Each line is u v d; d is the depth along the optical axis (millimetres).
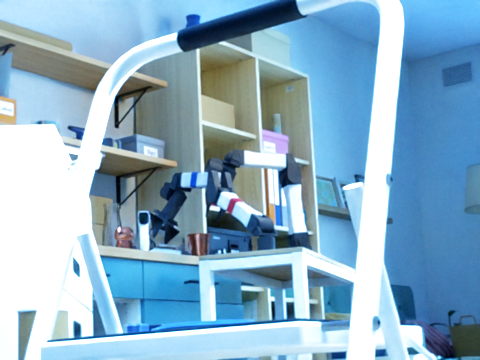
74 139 3653
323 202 5485
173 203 3714
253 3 5330
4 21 3574
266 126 5019
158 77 4320
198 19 4491
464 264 6301
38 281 1679
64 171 1087
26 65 3839
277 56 4812
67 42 3813
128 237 3479
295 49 5603
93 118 1106
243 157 3754
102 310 1039
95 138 1095
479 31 6220
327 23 5950
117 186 4224
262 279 3713
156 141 4087
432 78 6631
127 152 3876
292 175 3798
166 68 4296
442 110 6550
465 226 6332
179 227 4121
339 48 6021
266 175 4524
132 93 4261
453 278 6336
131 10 4499
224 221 4452
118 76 1128
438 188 6491
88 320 2349
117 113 4300
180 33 1083
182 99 4210
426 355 919
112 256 3261
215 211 4177
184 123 4183
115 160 3935
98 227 3697
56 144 1803
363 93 6176
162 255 3453
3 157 1721
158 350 849
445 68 6569
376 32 6148
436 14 5887
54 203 1741
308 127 4850
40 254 1689
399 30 904
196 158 4113
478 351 5160
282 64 4839
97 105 1114
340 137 5851
